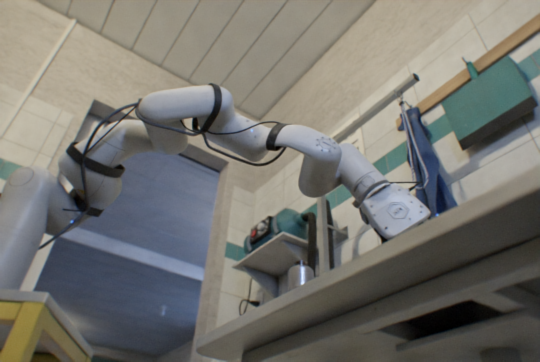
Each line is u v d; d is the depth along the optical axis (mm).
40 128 1973
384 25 2113
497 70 1276
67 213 877
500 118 1225
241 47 2561
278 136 828
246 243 1929
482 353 636
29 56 2157
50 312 599
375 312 598
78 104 2183
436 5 1813
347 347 789
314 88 2499
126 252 5302
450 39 1629
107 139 872
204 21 2433
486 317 641
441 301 526
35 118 1985
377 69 2001
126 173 4209
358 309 628
